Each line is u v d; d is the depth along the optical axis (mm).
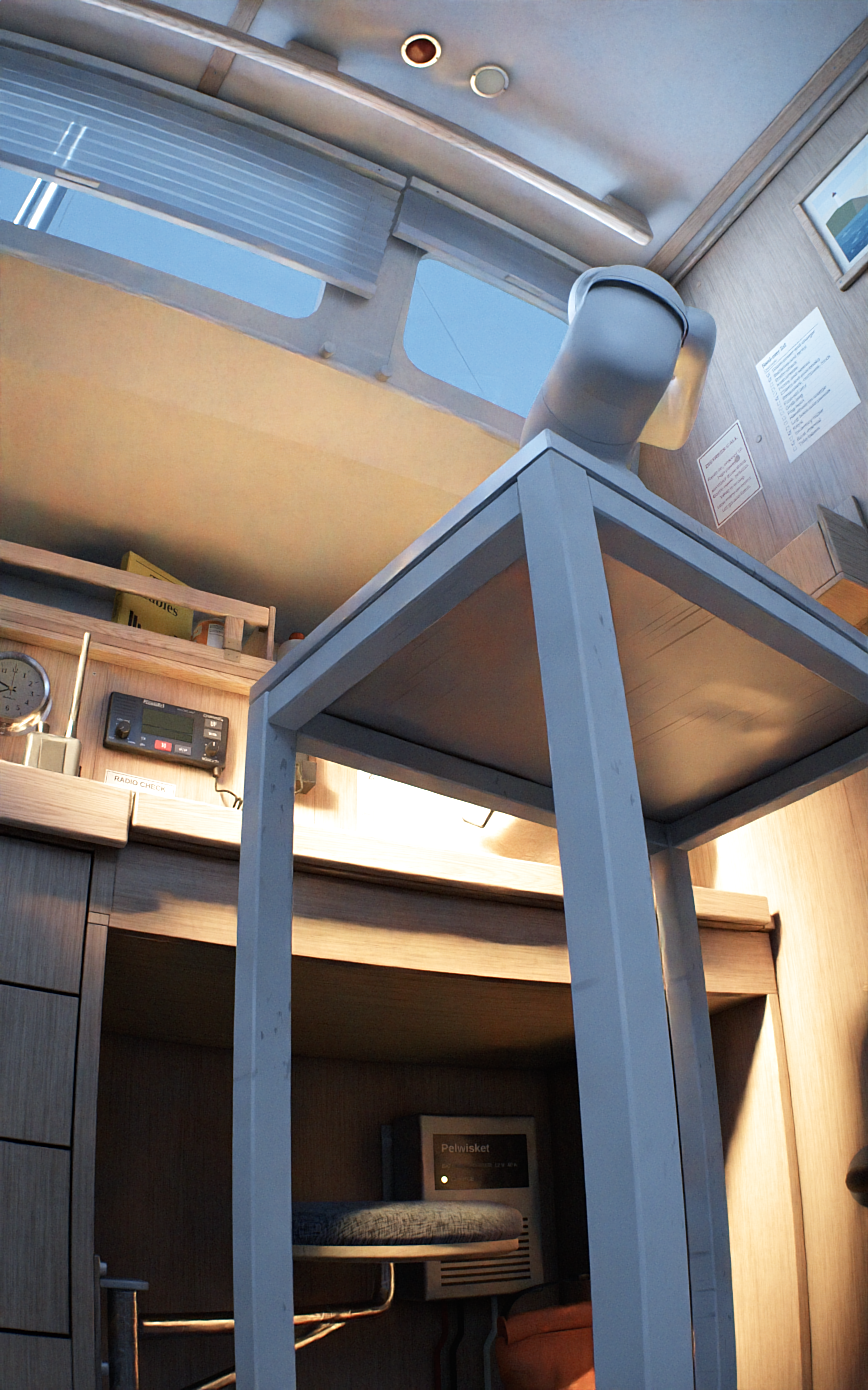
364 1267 1165
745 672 678
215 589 1763
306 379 1387
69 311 1239
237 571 1721
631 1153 315
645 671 673
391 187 1443
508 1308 985
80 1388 570
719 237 1539
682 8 1175
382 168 1420
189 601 1520
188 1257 1069
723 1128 1098
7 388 1315
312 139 1364
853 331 1215
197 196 1280
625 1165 315
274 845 626
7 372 1288
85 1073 710
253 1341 457
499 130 1386
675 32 1214
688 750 778
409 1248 848
